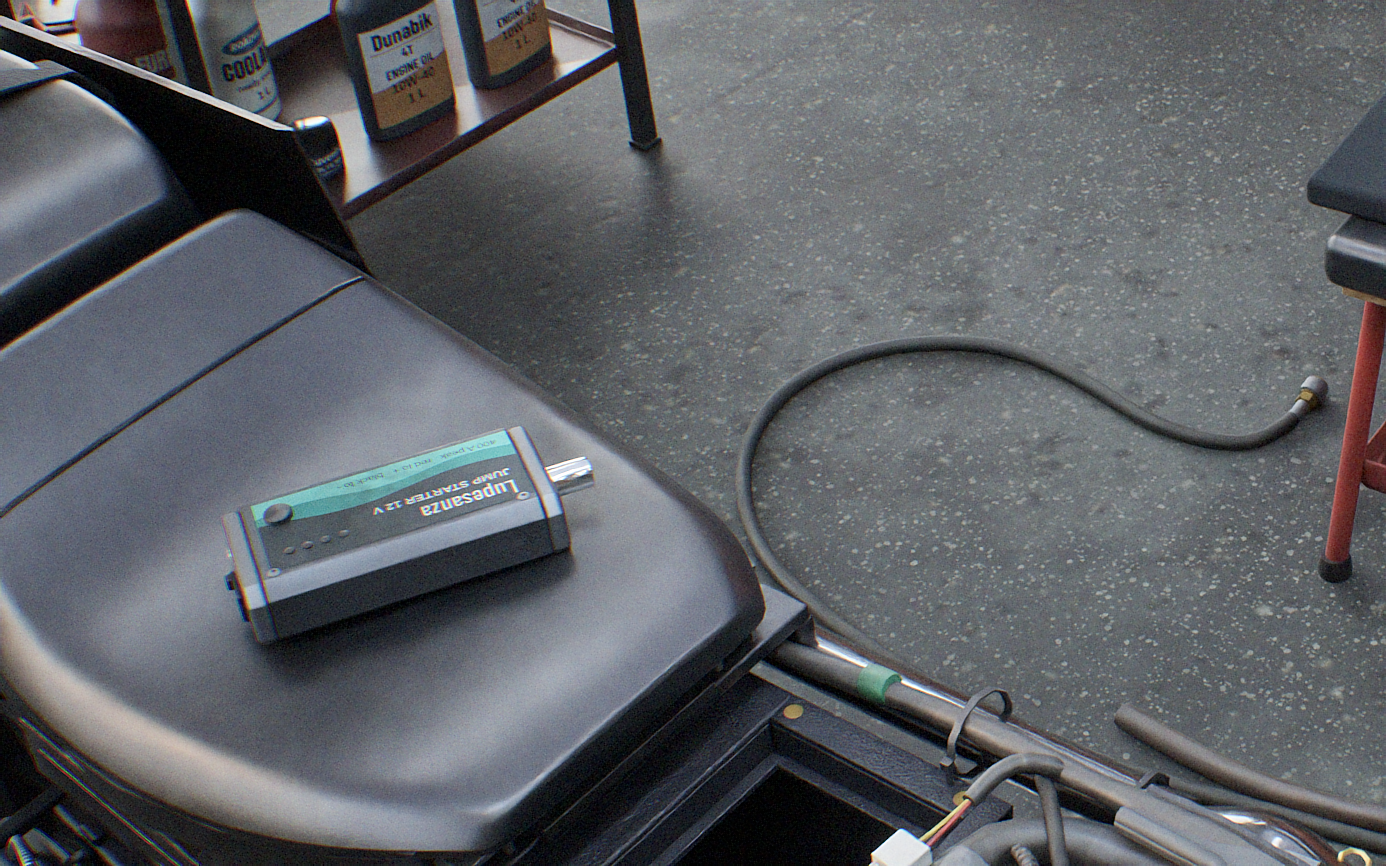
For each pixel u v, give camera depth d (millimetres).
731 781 1013
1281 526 2260
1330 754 2019
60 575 959
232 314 1060
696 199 2738
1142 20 3072
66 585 958
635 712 932
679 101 2922
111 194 1060
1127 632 2144
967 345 2482
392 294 1111
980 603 2176
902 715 1013
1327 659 2113
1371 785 1990
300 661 942
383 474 987
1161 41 3026
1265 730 2043
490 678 931
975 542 2245
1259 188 2741
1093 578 2203
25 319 1023
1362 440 2105
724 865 1147
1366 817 1934
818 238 2667
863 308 2556
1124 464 2337
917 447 2362
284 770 895
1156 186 2747
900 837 914
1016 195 2735
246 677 935
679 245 2660
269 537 950
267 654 946
